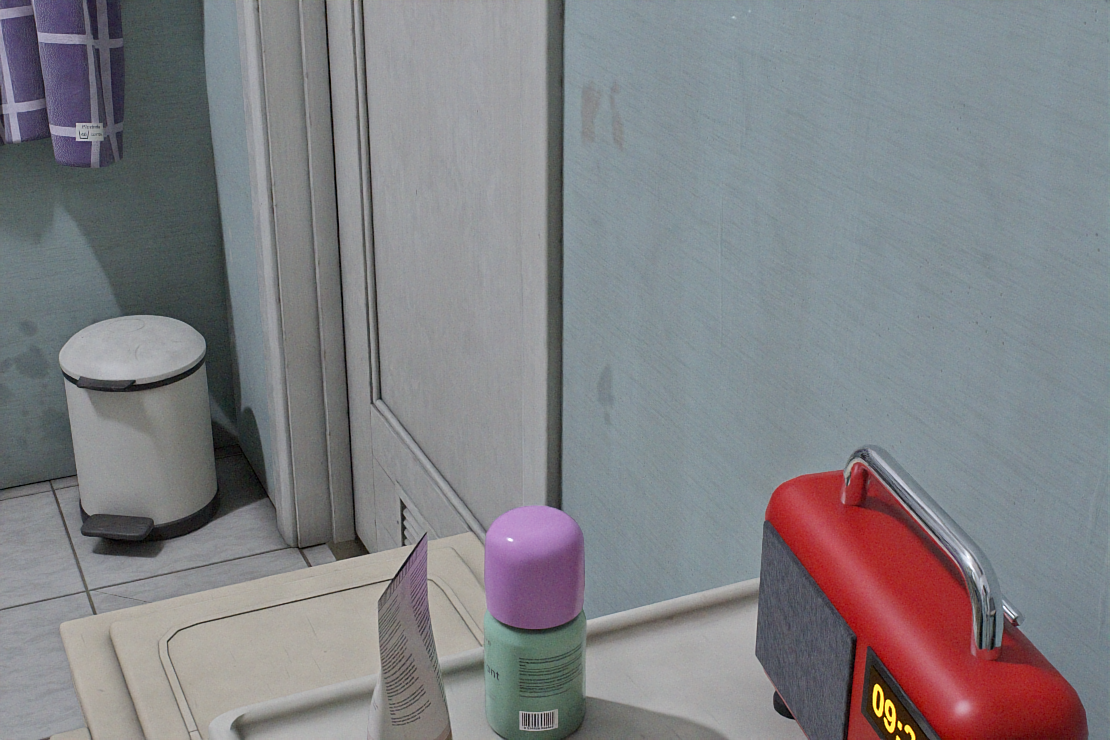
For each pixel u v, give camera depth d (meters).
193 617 1.140
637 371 1.136
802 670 0.702
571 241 1.205
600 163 1.134
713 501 1.061
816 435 0.927
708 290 1.018
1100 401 0.702
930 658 0.608
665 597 1.158
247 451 2.512
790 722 0.761
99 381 2.181
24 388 2.388
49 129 2.148
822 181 0.875
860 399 0.878
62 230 2.321
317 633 1.123
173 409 2.235
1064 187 0.700
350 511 2.279
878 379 0.858
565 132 1.181
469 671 0.789
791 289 0.925
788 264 0.923
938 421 0.815
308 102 2.021
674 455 1.104
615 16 1.073
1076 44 0.678
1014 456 0.763
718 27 0.950
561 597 0.714
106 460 2.244
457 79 1.642
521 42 1.195
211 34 2.238
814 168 0.881
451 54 1.646
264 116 2.024
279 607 1.152
